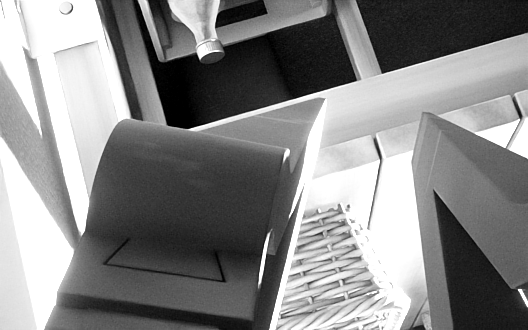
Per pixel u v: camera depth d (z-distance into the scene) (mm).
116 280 100
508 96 659
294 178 135
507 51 687
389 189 719
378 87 683
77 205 720
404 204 769
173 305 97
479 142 160
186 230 107
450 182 157
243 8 2076
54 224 602
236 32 1584
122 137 111
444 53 2644
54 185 644
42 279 519
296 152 138
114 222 108
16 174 531
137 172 108
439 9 2386
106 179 108
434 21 2441
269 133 147
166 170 108
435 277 160
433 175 167
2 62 585
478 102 676
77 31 694
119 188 108
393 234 849
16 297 484
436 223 162
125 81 1692
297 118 160
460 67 685
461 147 155
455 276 154
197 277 103
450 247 158
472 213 144
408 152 652
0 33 607
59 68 688
